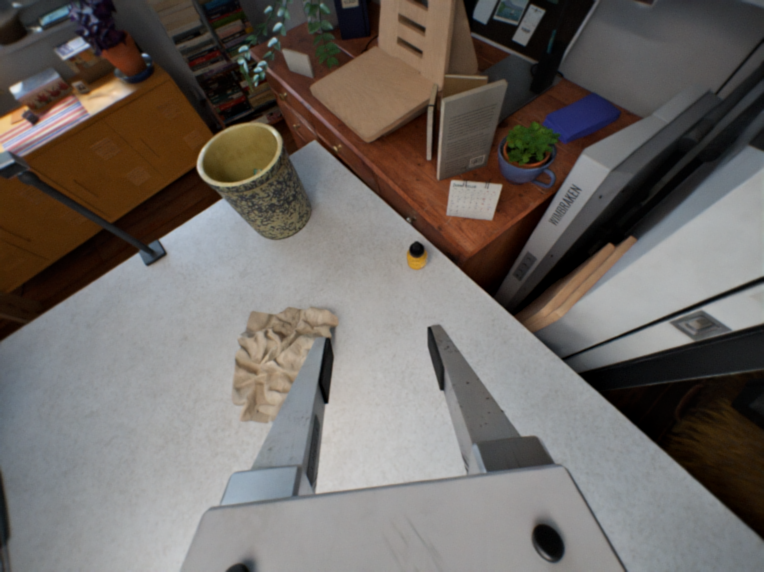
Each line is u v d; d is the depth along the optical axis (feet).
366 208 2.684
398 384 2.022
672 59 2.822
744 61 2.031
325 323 2.244
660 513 1.602
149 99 5.211
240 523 0.225
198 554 0.210
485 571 0.191
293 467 0.308
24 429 2.168
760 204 1.001
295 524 0.221
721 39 2.520
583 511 0.215
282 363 1.966
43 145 4.659
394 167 3.014
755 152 1.321
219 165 2.296
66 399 2.230
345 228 2.616
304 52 4.079
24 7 4.976
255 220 2.355
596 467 1.715
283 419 0.375
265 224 2.404
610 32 3.043
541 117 3.088
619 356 2.103
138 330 2.410
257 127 2.222
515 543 0.202
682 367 1.708
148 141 5.578
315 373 0.443
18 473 2.044
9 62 5.036
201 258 2.647
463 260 2.775
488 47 3.682
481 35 3.717
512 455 0.302
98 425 2.123
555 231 2.676
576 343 2.392
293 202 2.380
